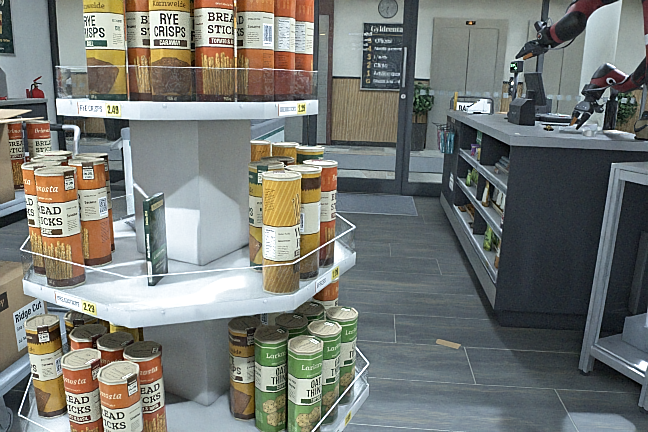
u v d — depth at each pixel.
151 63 0.964
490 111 4.985
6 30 4.709
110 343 1.102
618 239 2.336
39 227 1.071
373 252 3.594
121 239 1.371
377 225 4.273
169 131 1.149
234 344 1.185
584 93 2.588
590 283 2.398
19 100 3.950
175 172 1.166
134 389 0.985
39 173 0.982
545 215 2.344
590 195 2.302
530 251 2.391
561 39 2.049
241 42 1.012
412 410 1.858
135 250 1.287
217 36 0.963
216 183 1.197
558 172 2.293
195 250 1.188
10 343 1.684
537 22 2.166
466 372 2.114
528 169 2.303
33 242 1.086
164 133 1.157
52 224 1.003
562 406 1.889
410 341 2.363
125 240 1.364
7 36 4.729
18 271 1.754
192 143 1.128
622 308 2.412
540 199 2.329
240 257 1.258
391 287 2.986
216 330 1.271
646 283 2.372
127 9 1.015
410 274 3.196
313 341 1.139
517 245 2.390
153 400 1.072
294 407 1.125
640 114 4.593
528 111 2.885
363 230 4.119
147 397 1.064
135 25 1.015
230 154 1.231
